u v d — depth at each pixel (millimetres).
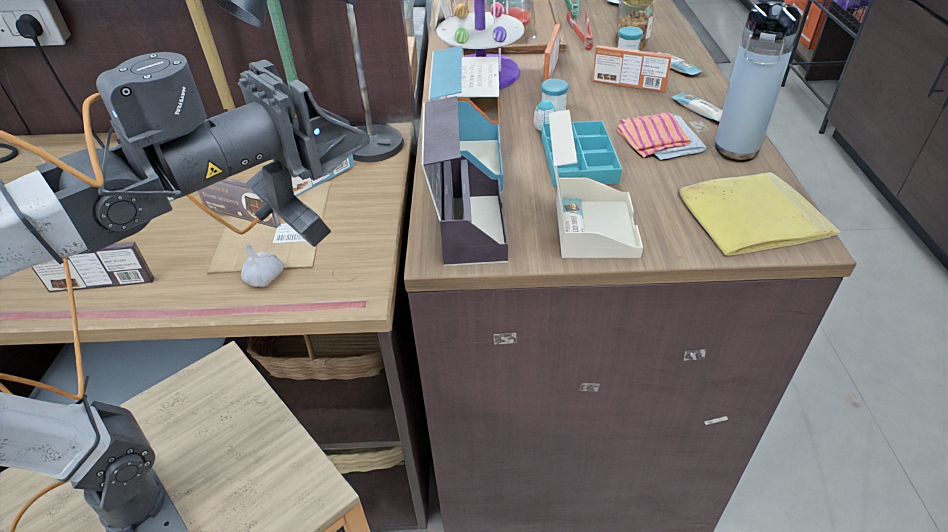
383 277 972
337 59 1243
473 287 913
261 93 582
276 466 779
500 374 1056
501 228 975
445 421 1147
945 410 1747
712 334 1000
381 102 1309
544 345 1007
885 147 2384
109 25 1185
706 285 924
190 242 1047
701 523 1465
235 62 1241
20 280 986
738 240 921
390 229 1062
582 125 1166
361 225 1072
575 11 1618
